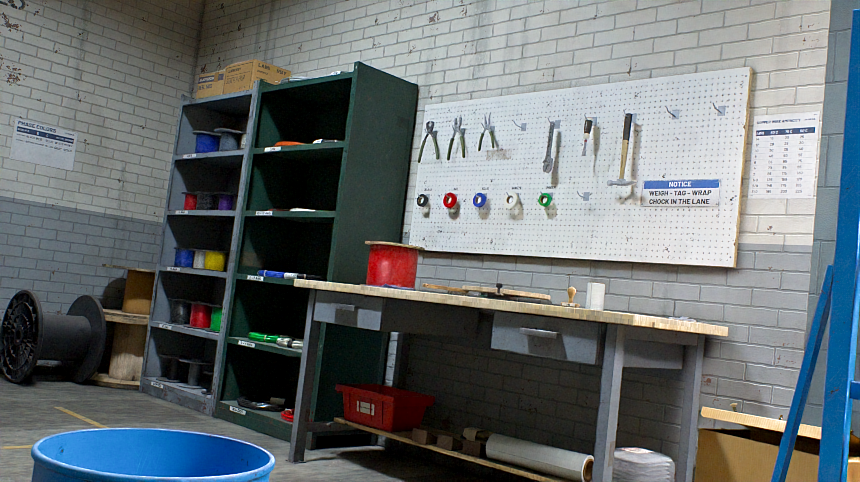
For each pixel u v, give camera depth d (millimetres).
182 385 5123
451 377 4124
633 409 3408
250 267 4854
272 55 5668
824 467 1826
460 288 3844
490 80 4225
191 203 5406
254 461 1461
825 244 2973
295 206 5086
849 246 1856
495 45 4235
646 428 3356
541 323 2888
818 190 3017
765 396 3045
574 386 3621
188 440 1527
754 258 3146
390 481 3594
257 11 5885
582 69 3833
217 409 4687
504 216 3995
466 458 3363
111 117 5914
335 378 4188
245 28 5965
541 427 3710
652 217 3440
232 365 4781
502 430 3859
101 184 5874
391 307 3506
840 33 3041
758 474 2487
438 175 4347
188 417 4609
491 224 4045
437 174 4353
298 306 5031
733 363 3145
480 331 3953
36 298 5065
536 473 3150
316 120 5172
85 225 5797
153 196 6174
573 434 3590
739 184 3198
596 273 3625
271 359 4986
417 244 4383
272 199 4957
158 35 6165
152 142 6155
